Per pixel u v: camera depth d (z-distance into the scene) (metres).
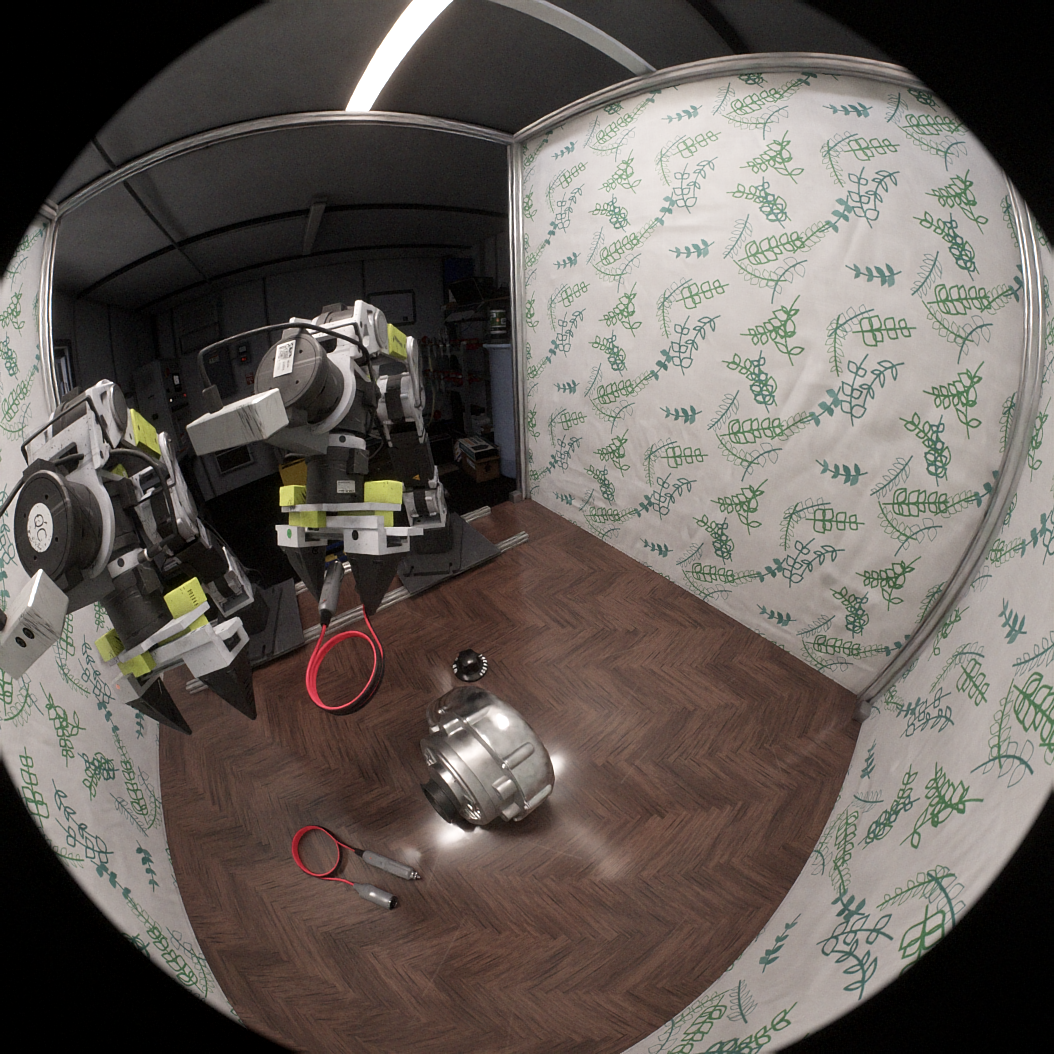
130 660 0.103
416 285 3.499
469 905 0.205
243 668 0.168
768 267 0.314
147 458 0.121
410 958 0.123
